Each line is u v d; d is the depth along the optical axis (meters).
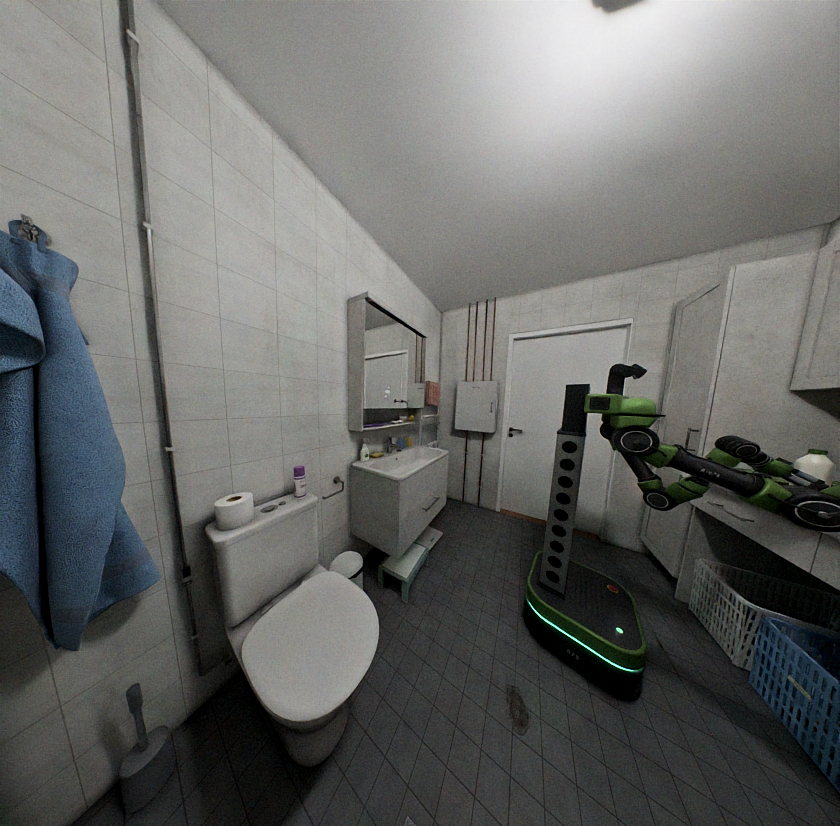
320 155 0.880
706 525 1.126
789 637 0.771
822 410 0.916
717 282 1.098
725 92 0.655
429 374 2.261
